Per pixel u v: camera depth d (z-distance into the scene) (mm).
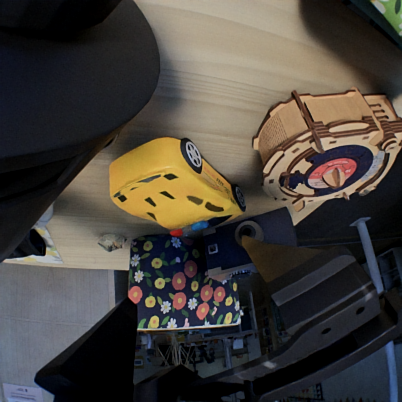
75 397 106
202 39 158
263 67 181
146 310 352
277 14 144
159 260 383
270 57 173
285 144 191
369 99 200
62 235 379
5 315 1541
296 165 207
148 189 228
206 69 179
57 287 1788
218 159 269
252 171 293
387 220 3131
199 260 419
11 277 1696
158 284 368
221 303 428
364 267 5020
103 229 374
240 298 6505
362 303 70
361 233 2850
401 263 4274
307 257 88
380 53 166
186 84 188
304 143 185
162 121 217
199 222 255
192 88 192
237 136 243
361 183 239
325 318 72
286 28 153
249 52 169
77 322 1710
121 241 388
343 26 149
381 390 4039
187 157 220
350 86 198
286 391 77
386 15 75
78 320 1720
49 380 105
